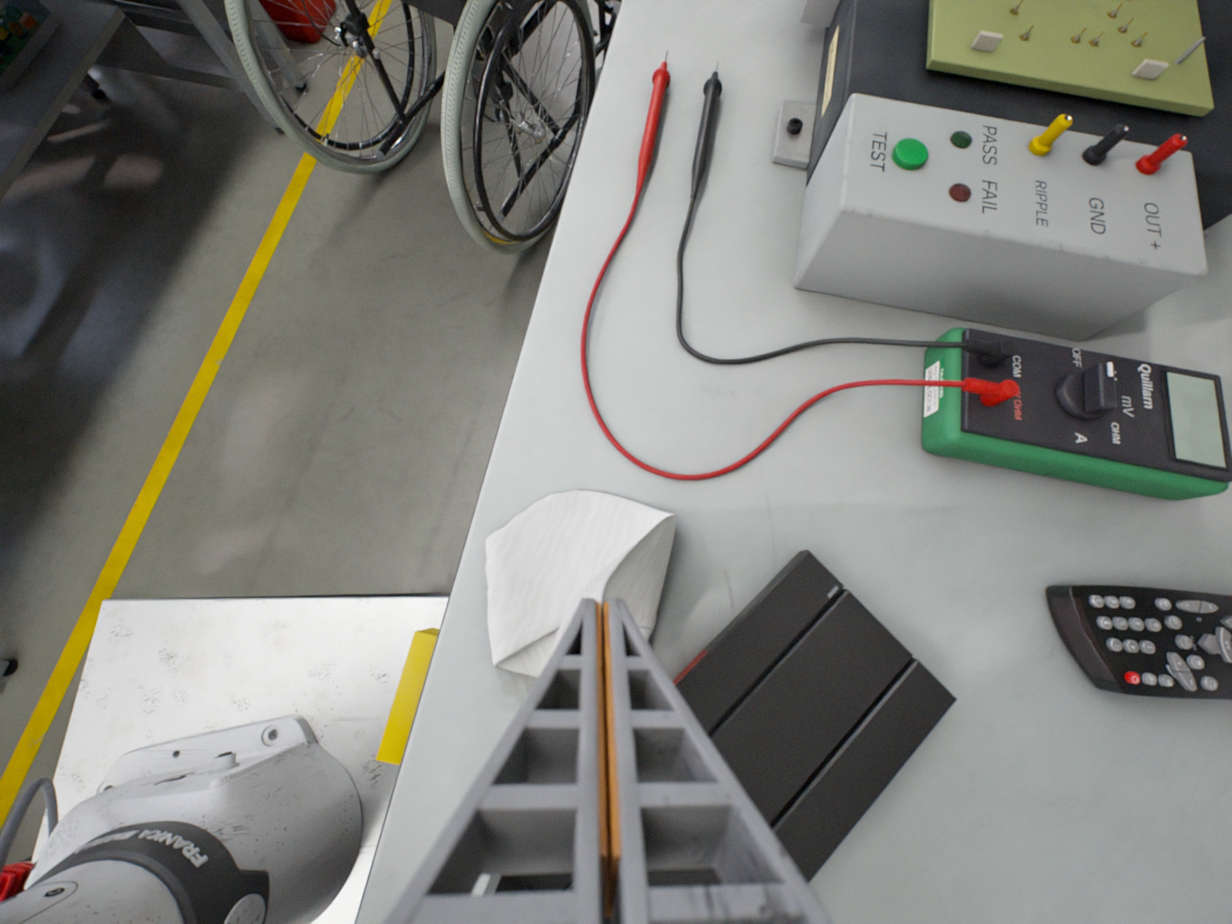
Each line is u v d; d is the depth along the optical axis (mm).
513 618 251
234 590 1116
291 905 311
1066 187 260
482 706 251
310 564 1136
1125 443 261
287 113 1108
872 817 242
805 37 385
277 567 1133
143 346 1271
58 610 1095
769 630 251
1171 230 254
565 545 270
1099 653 248
